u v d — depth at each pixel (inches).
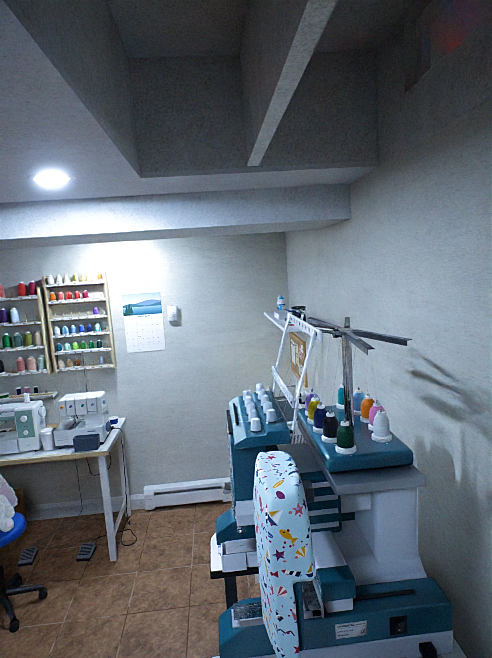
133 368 130.45
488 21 33.80
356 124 55.81
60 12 26.14
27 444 108.64
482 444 39.04
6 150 39.10
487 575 39.85
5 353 126.78
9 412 108.66
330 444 40.92
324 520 42.48
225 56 53.46
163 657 83.07
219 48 51.69
